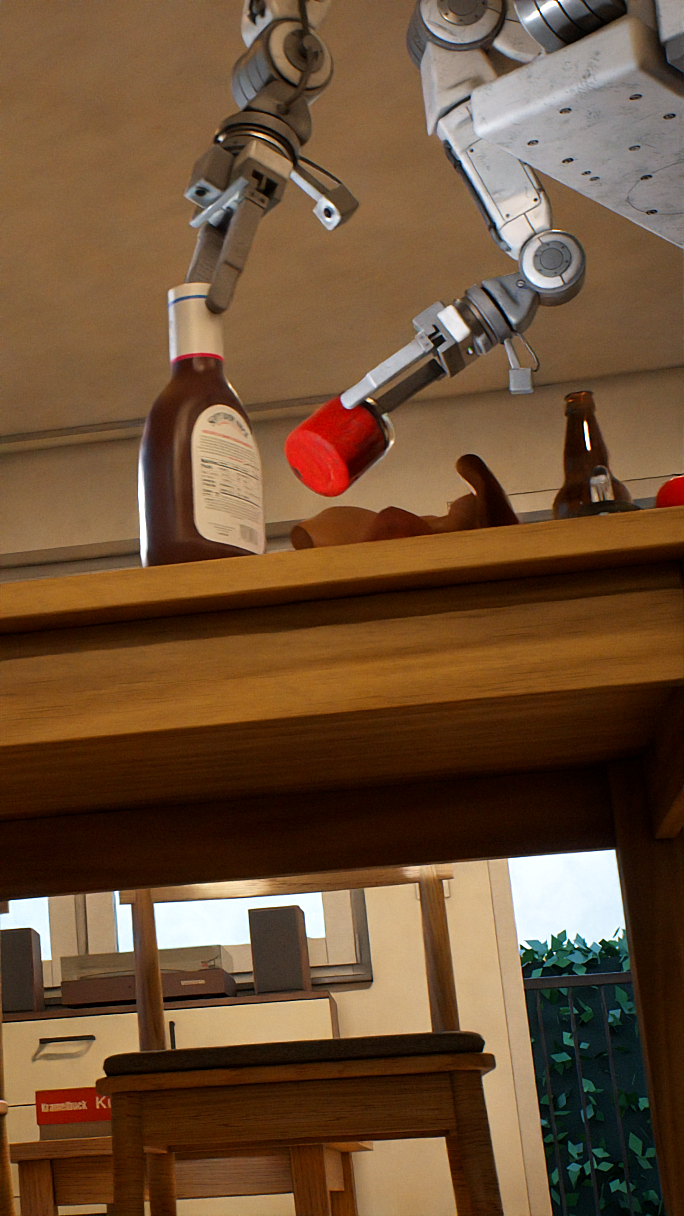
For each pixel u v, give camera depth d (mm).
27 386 5987
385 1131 2239
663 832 2232
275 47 1795
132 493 6405
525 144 2117
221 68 4389
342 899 6166
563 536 1548
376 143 4743
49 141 4636
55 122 4558
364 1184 5867
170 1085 2253
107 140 4648
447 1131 2560
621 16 2095
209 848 2394
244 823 2392
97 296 5428
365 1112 2246
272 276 5379
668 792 2094
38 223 5011
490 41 2396
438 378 2413
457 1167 2551
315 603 1613
